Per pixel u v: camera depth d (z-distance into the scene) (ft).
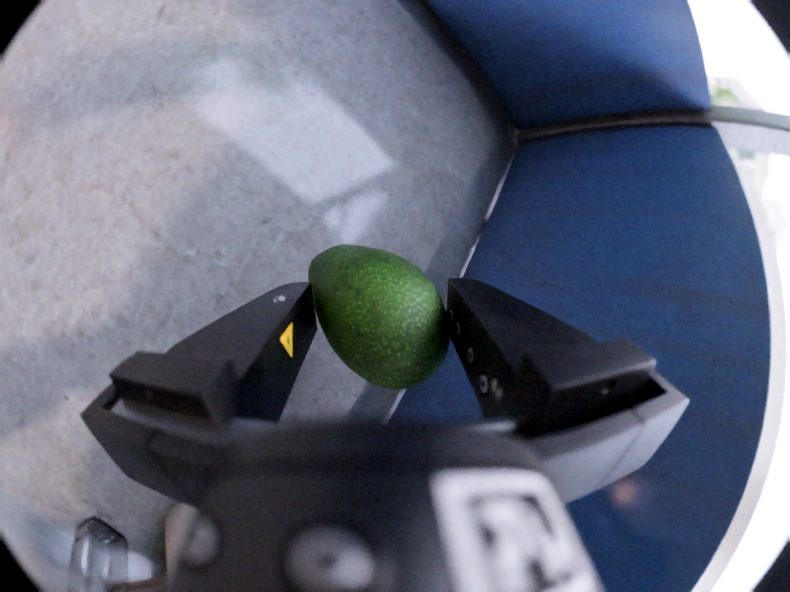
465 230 0.973
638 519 0.245
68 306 0.264
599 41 0.473
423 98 0.752
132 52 0.216
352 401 0.753
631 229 0.562
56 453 0.194
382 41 0.613
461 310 0.328
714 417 0.227
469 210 0.974
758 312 0.200
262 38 0.409
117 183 0.309
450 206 0.892
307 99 0.533
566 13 0.448
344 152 0.626
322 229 0.628
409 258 0.810
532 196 0.908
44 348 0.214
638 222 0.551
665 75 0.390
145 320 0.395
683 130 0.467
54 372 0.231
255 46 0.408
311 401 0.670
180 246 0.430
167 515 0.387
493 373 0.223
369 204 0.698
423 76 0.736
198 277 0.464
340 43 0.537
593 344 0.169
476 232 1.017
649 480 0.278
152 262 0.394
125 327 0.365
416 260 0.829
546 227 0.797
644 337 0.436
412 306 0.327
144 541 0.320
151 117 0.318
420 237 0.826
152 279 0.399
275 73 0.464
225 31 0.344
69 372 0.263
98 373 0.318
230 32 0.353
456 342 0.353
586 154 0.797
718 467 0.167
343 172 0.635
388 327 0.315
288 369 0.275
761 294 0.199
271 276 0.568
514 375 0.182
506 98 0.988
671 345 0.376
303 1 0.425
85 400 0.288
